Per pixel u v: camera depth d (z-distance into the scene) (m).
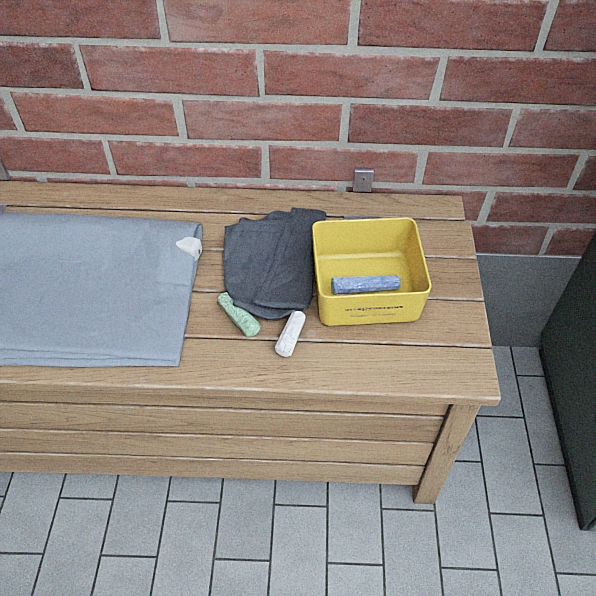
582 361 1.176
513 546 1.173
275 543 1.170
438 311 0.925
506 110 0.950
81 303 0.919
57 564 1.145
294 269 0.956
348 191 1.087
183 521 1.192
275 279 0.947
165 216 1.034
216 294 0.939
